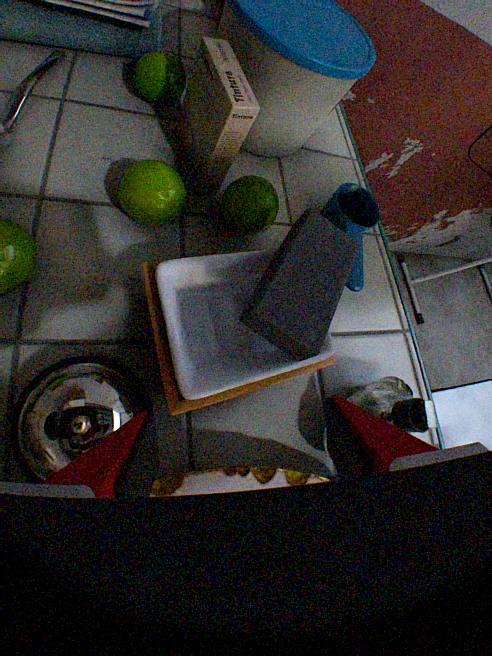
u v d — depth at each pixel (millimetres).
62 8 299
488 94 837
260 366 215
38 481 173
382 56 715
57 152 272
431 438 294
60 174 265
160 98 319
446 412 527
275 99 299
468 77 783
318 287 226
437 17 636
